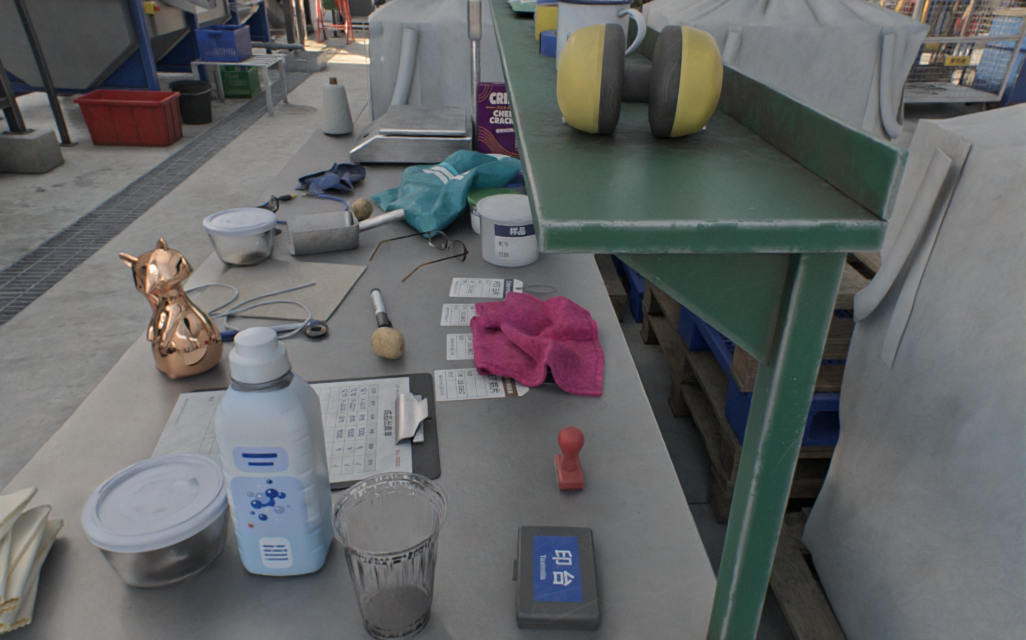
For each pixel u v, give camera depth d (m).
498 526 0.768
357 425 0.915
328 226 1.485
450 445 0.888
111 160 4.885
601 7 0.788
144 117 5.114
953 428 1.125
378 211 1.646
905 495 1.264
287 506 0.660
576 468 0.827
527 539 0.728
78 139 5.321
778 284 0.467
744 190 0.456
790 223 0.407
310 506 0.669
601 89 0.523
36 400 2.420
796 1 2.674
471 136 1.951
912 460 1.241
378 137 1.925
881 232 0.413
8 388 2.480
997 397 1.037
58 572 0.708
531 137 0.568
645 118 0.639
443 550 0.737
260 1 7.986
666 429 2.347
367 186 1.808
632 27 1.057
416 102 2.622
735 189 0.457
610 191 0.449
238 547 0.696
